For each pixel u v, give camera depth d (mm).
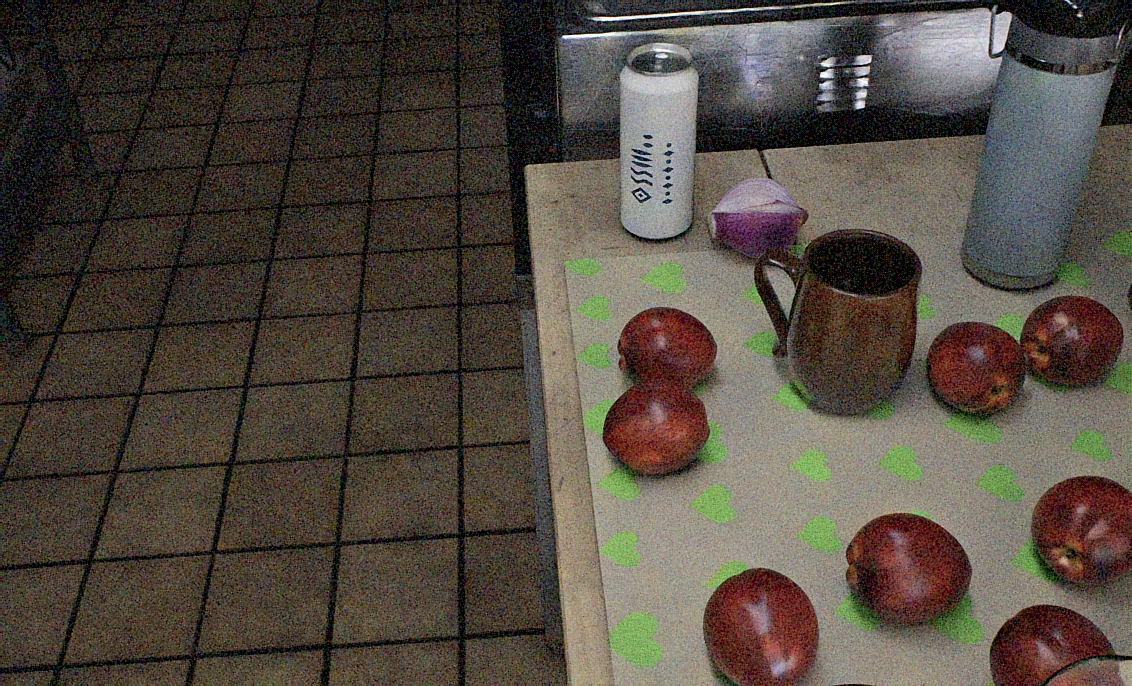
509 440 2132
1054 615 685
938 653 746
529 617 1840
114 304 2488
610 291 1037
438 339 2353
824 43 1188
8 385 2309
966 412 905
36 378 2321
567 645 769
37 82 3258
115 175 2874
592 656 760
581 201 1151
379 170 2835
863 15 1175
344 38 3373
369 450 2129
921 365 947
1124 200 1110
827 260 898
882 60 1203
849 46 1192
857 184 1151
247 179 2833
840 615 771
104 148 2973
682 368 895
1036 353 907
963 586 736
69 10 3602
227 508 2040
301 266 2558
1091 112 902
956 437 886
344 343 2357
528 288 1343
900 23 1179
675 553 815
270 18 3494
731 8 1187
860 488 852
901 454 875
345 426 2179
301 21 3469
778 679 694
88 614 1884
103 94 3194
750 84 1212
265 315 2436
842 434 893
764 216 1012
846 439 889
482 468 2083
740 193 1048
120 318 2452
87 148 2799
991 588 781
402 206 2715
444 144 2911
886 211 1115
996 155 949
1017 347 873
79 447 2170
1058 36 866
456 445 2129
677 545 821
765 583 710
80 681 1790
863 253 895
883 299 825
